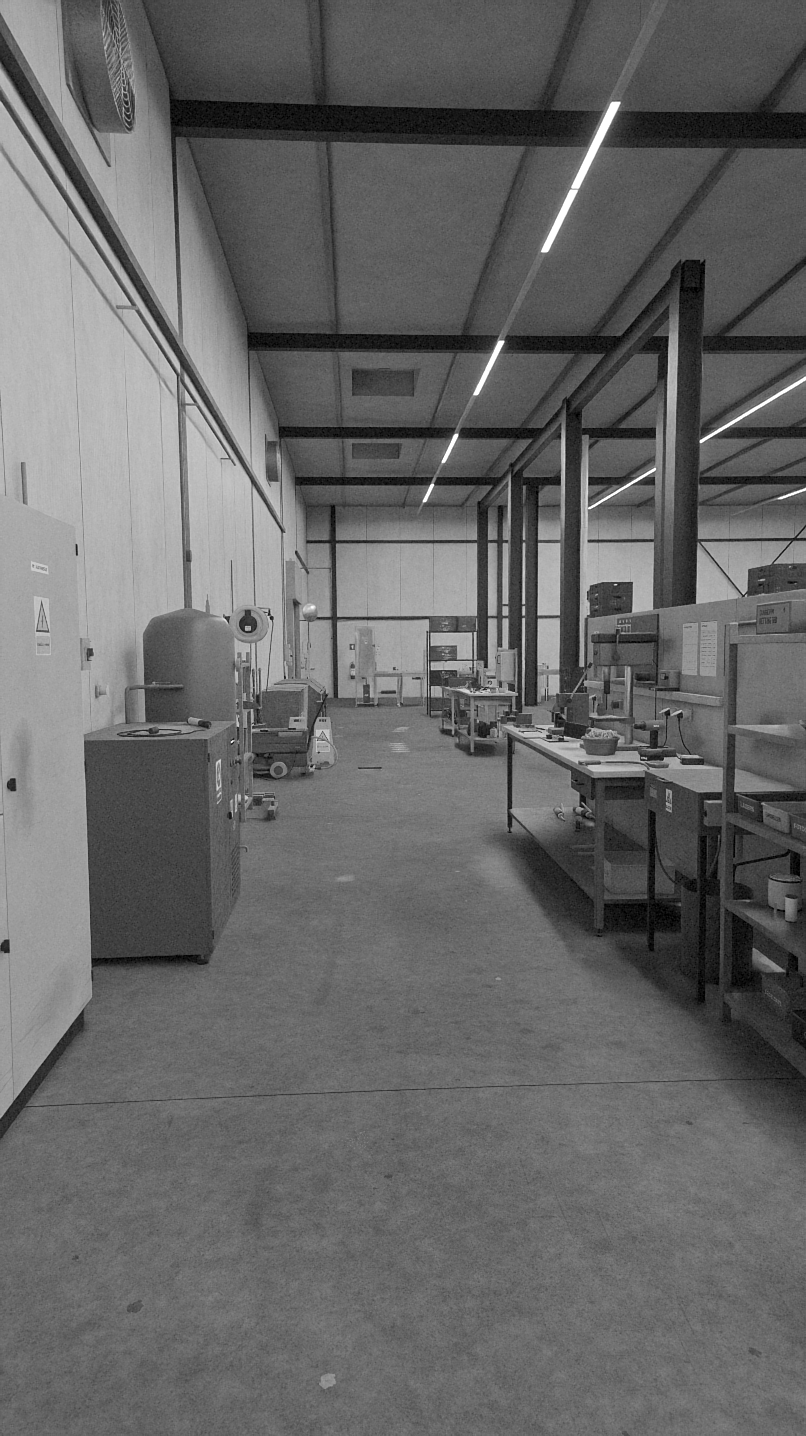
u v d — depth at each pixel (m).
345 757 11.930
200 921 4.049
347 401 15.370
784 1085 2.946
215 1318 1.951
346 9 6.101
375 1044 3.254
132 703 5.341
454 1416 1.704
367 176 8.163
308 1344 1.876
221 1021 3.471
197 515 7.701
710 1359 1.836
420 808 8.048
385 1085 2.951
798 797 3.362
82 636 4.378
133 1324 1.940
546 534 26.843
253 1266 2.107
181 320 7.124
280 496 16.827
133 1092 2.929
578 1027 3.387
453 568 26.762
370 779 9.879
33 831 2.843
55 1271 2.106
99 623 4.673
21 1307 1.997
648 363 13.533
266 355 12.977
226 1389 1.770
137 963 4.126
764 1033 3.093
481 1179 2.433
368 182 8.265
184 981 3.893
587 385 13.105
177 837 4.012
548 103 6.978
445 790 9.062
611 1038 3.292
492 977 3.902
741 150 7.682
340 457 19.352
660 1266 2.100
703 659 4.658
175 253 6.953
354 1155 2.551
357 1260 2.122
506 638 27.026
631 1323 1.928
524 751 12.444
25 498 3.559
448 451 17.651
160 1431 1.683
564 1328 1.914
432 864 5.949
